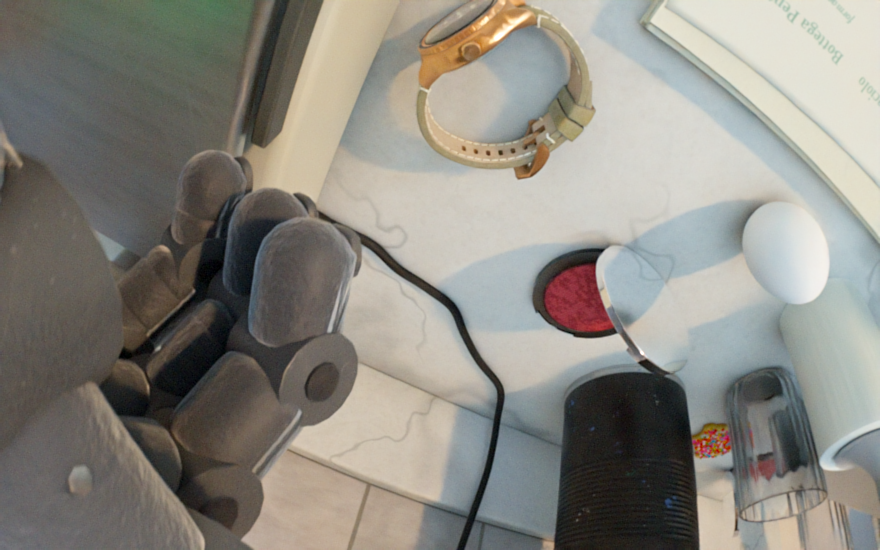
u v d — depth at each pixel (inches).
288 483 11.66
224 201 3.31
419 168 9.21
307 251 2.42
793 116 5.94
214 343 2.91
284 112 4.65
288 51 3.82
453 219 9.92
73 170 5.21
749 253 7.37
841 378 6.91
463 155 7.61
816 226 6.50
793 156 6.94
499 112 8.00
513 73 7.43
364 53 6.27
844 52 4.89
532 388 13.66
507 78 7.52
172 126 4.39
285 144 5.17
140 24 3.58
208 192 3.21
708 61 5.86
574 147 8.13
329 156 8.28
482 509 13.07
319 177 8.40
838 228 7.56
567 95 7.01
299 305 2.42
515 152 7.93
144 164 4.86
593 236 9.40
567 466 11.25
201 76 3.91
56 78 4.16
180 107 4.20
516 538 13.40
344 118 7.69
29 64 4.06
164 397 2.69
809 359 7.98
